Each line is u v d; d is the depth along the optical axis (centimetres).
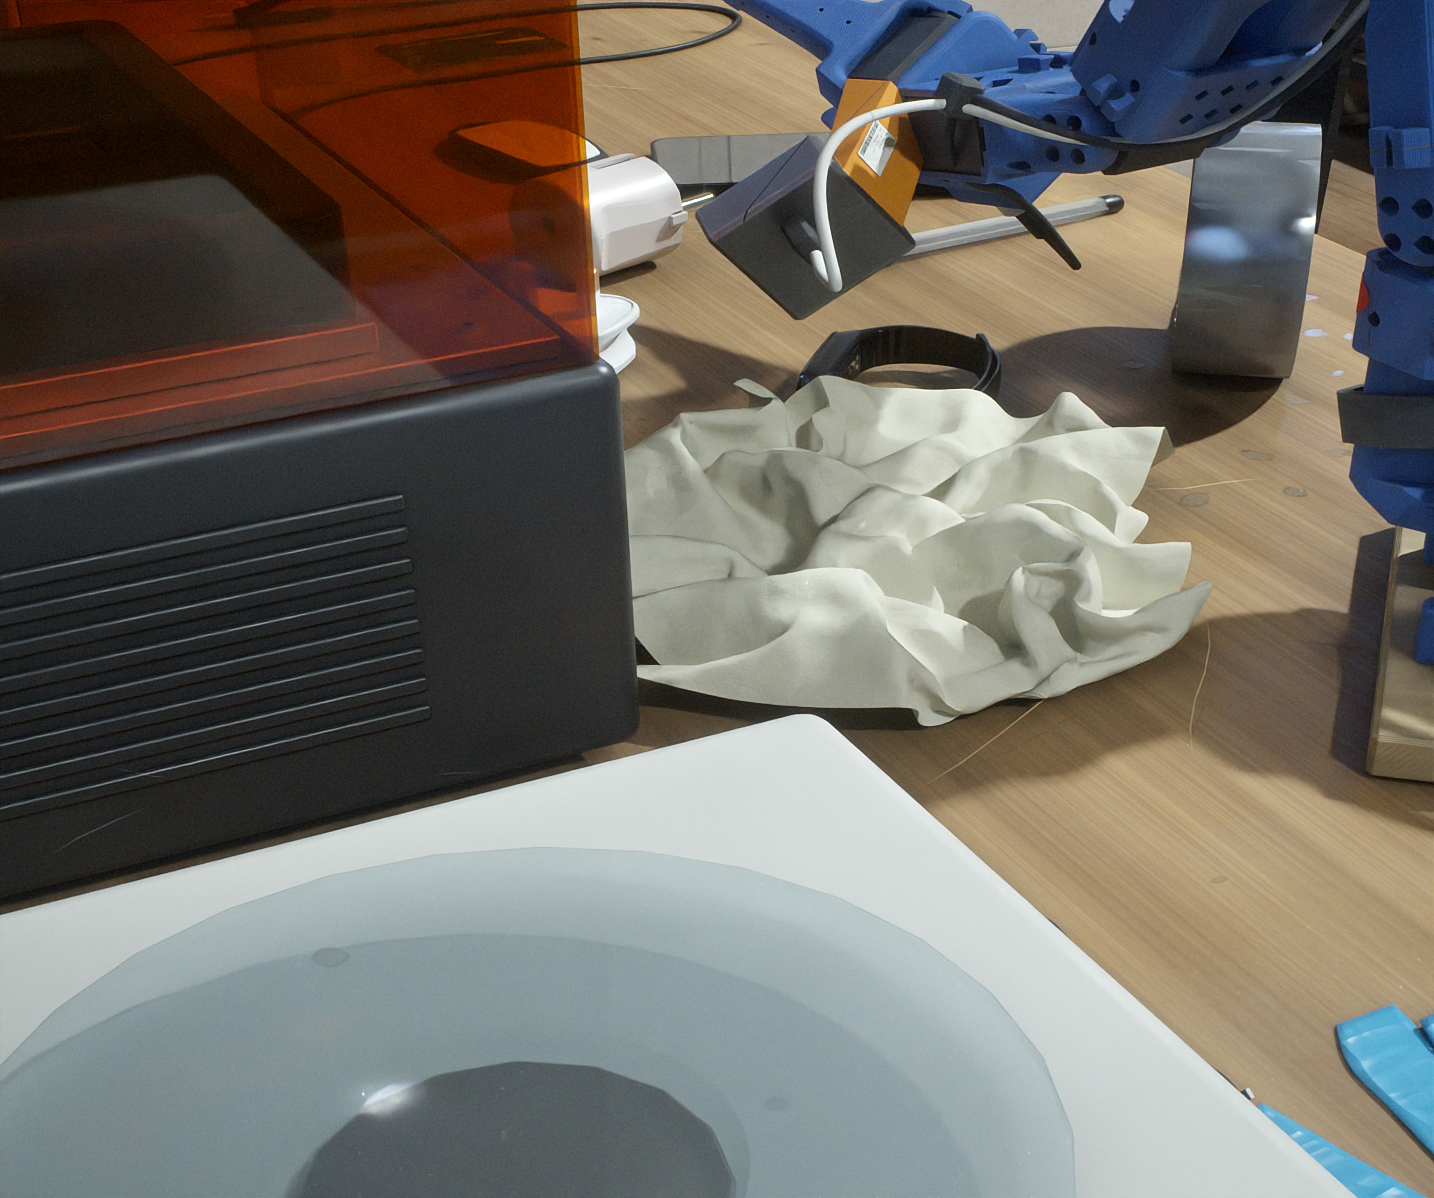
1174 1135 34.1
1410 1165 43.0
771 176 64.5
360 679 50.0
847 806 41.8
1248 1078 45.2
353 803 51.9
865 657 55.2
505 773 55.0
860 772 42.7
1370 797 53.7
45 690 46.8
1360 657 59.4
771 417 66.9
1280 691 57.9
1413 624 58.0
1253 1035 46.3
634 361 76.9
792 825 41.2
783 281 65.4
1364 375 75.2
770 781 42.5
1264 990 47.6
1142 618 57.8
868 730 56.5
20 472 44.2
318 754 50.7
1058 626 59.1
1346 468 69.2
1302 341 77.8
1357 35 59.1
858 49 69.2
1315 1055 45.8
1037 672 56.5
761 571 61.5
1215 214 69.1
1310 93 159.9
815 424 68.0
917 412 69.6
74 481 44.5
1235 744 55.8
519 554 49.9
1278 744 55.8
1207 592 59.1
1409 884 50.7
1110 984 37.3
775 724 44.3
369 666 49.7
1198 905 50.1
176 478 45.3
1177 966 48.3
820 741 43.7
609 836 41.0
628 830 41.2
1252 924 49.5
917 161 66.7
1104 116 61.8
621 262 82.4
